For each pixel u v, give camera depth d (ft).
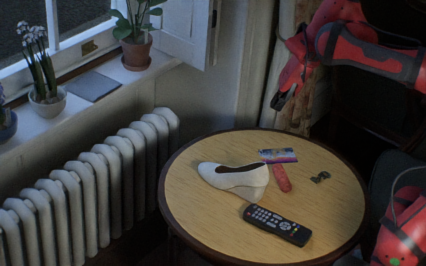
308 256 6.006
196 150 7.150
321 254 6.033
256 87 8.819
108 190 7.640
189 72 8.938
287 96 5.881
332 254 6.043
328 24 5.268
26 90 7.567
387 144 10.722
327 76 10.781
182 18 8.153
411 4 9.972
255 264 5.901
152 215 9.123
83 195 7.438
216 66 8.576
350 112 9.532
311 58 5.667
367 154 10.484
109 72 8.232
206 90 8.884
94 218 7.624
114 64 8.386
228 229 6.227
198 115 9.199
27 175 8.149
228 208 6.454
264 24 8.279
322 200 6.614
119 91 7.957
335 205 6.565
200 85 8.914
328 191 6.727
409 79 4.956
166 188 6.640
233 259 5.935
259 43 8.425
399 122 8.990
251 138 7.370
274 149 7.229
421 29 10.064
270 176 6.868
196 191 6.627
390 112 8.995
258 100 8.962
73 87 7.861
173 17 8.241
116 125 9.211
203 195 6.585
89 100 7.691
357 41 5.116
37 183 7.128
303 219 6.384
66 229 7.287
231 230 6.218
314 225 6.327
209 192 6.625
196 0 7.903
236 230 6.222
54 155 8.439
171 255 7.044
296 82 5.816
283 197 6.621
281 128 8.856
